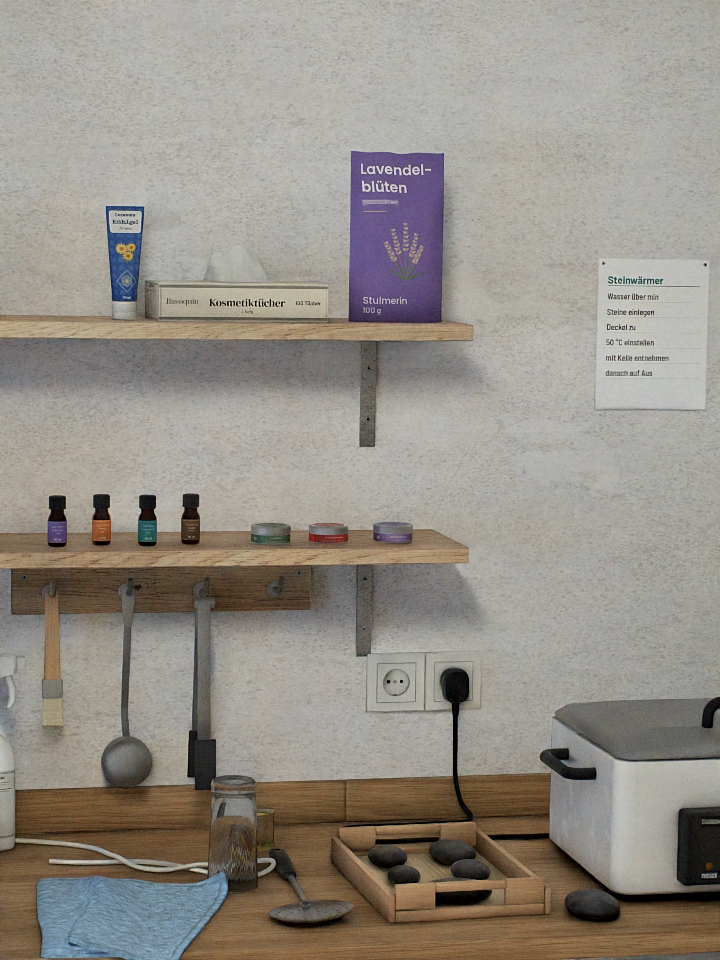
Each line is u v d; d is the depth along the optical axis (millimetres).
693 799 3133
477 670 3567
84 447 3422
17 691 3437
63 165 3376
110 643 3458
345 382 3492
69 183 3380
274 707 3518
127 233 3277
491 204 3511
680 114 3557
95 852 3349
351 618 3529
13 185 3364
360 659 3538
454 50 3476
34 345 3393
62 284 3392
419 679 3549
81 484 3426
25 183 3367
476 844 3359
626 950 3011
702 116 3564
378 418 3507
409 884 3036
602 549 3600
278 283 3277
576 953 2997
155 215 3410
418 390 3516
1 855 3324
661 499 3611
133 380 3427
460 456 3539
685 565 3630
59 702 3386
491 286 3523
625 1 3522
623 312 3565
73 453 3419
